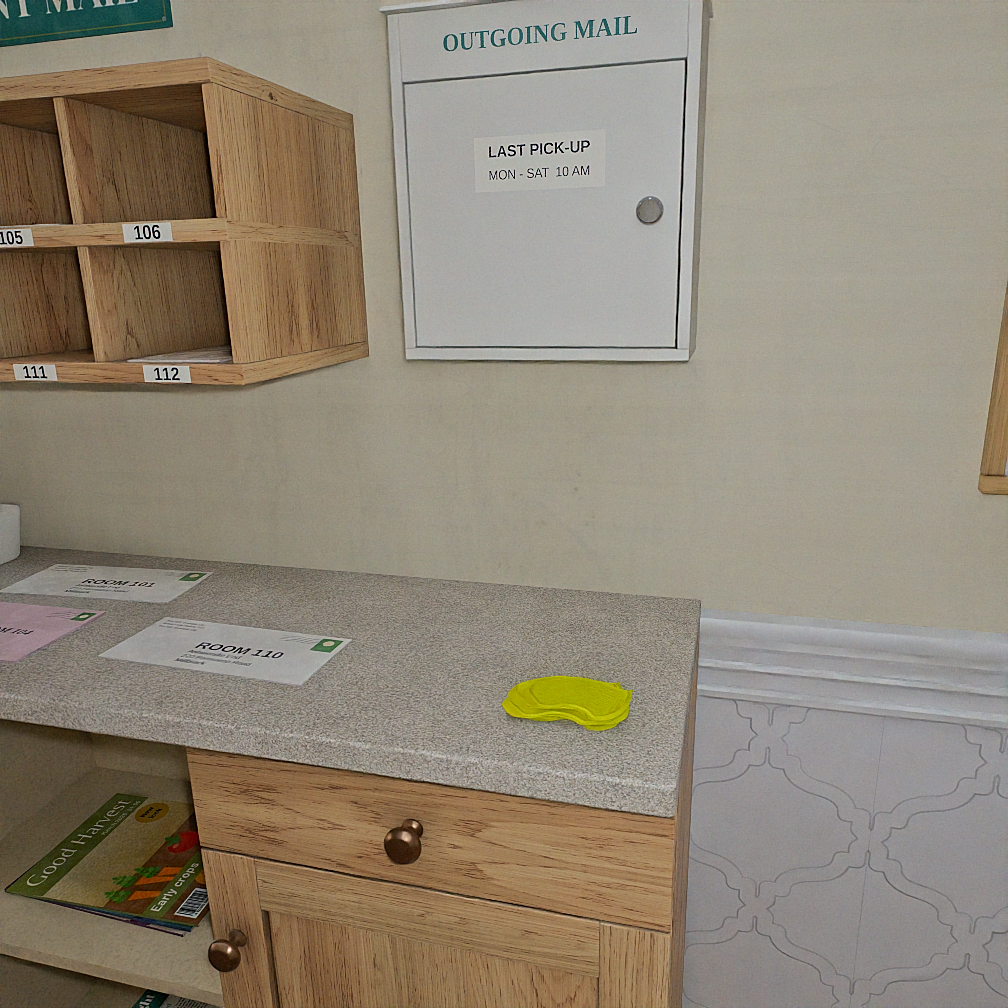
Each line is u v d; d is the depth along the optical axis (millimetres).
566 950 720
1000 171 803
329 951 806
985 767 967
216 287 976
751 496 955
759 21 822
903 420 889
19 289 894
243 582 1058
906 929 1052
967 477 888
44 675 817
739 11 824
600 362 958
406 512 1079
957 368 861
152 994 1304
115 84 724
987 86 787
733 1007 1155
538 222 807
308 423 1081
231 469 1133
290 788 752
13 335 890
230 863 799
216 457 1134
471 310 849
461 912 739
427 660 831
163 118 853
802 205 857
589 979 730
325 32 937
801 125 838
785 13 814
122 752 1285
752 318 901
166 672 818
